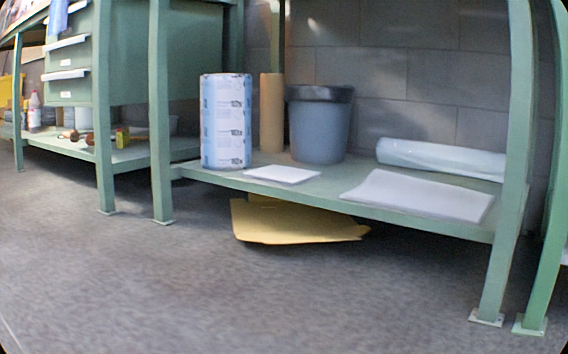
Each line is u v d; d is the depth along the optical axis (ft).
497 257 2.501
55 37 5.027
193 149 5.761
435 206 3.246
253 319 2.783
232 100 4.264
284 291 3.176
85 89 4.631
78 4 4.350
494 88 4.346
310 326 2.709
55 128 8.041
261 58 6.192
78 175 6.571
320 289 3.210
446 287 3.183
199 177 4.412
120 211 4.887
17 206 4.854
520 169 2.327
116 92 4.766
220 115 4.284
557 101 3.647
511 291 3.017
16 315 2.444
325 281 3.340
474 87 4.490
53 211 4.762
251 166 4.655
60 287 2.990
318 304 2.990
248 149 4.529
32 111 7.271
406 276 3.403
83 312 2.688
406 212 3.176
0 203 4.917
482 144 4.560
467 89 4.545
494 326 2.540
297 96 4.646
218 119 4.296
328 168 4.618
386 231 4.426
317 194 3.631
